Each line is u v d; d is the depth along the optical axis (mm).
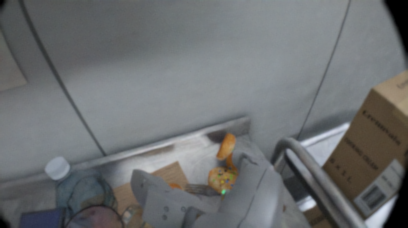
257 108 453
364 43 428
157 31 272
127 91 319
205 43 307
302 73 425
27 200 366
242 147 440
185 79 339
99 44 258
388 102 245
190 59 317
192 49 307
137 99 335
